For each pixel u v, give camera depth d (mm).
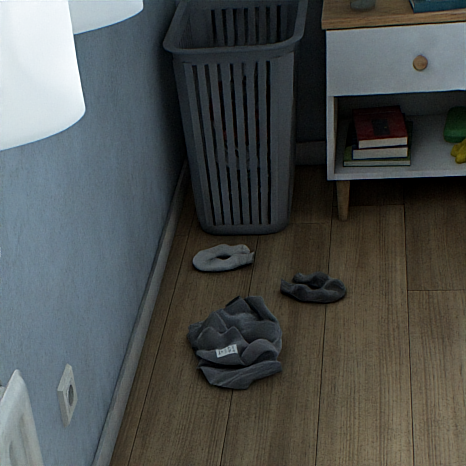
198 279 2829
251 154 2813
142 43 2615
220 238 2982
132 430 2374
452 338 2491
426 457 2189
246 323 2561
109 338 2324
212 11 3041
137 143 2576
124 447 2332
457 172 2809
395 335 2528
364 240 2878
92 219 2165
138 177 2593
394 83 2679
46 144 1848
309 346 2536
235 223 2956
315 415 2336
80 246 2077
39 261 1818
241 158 2825
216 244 2959
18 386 1276
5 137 1220
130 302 2526
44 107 1220
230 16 2980
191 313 2708
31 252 1774
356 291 2693
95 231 2190
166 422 2381
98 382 2234
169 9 2960
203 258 2865
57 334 1931
